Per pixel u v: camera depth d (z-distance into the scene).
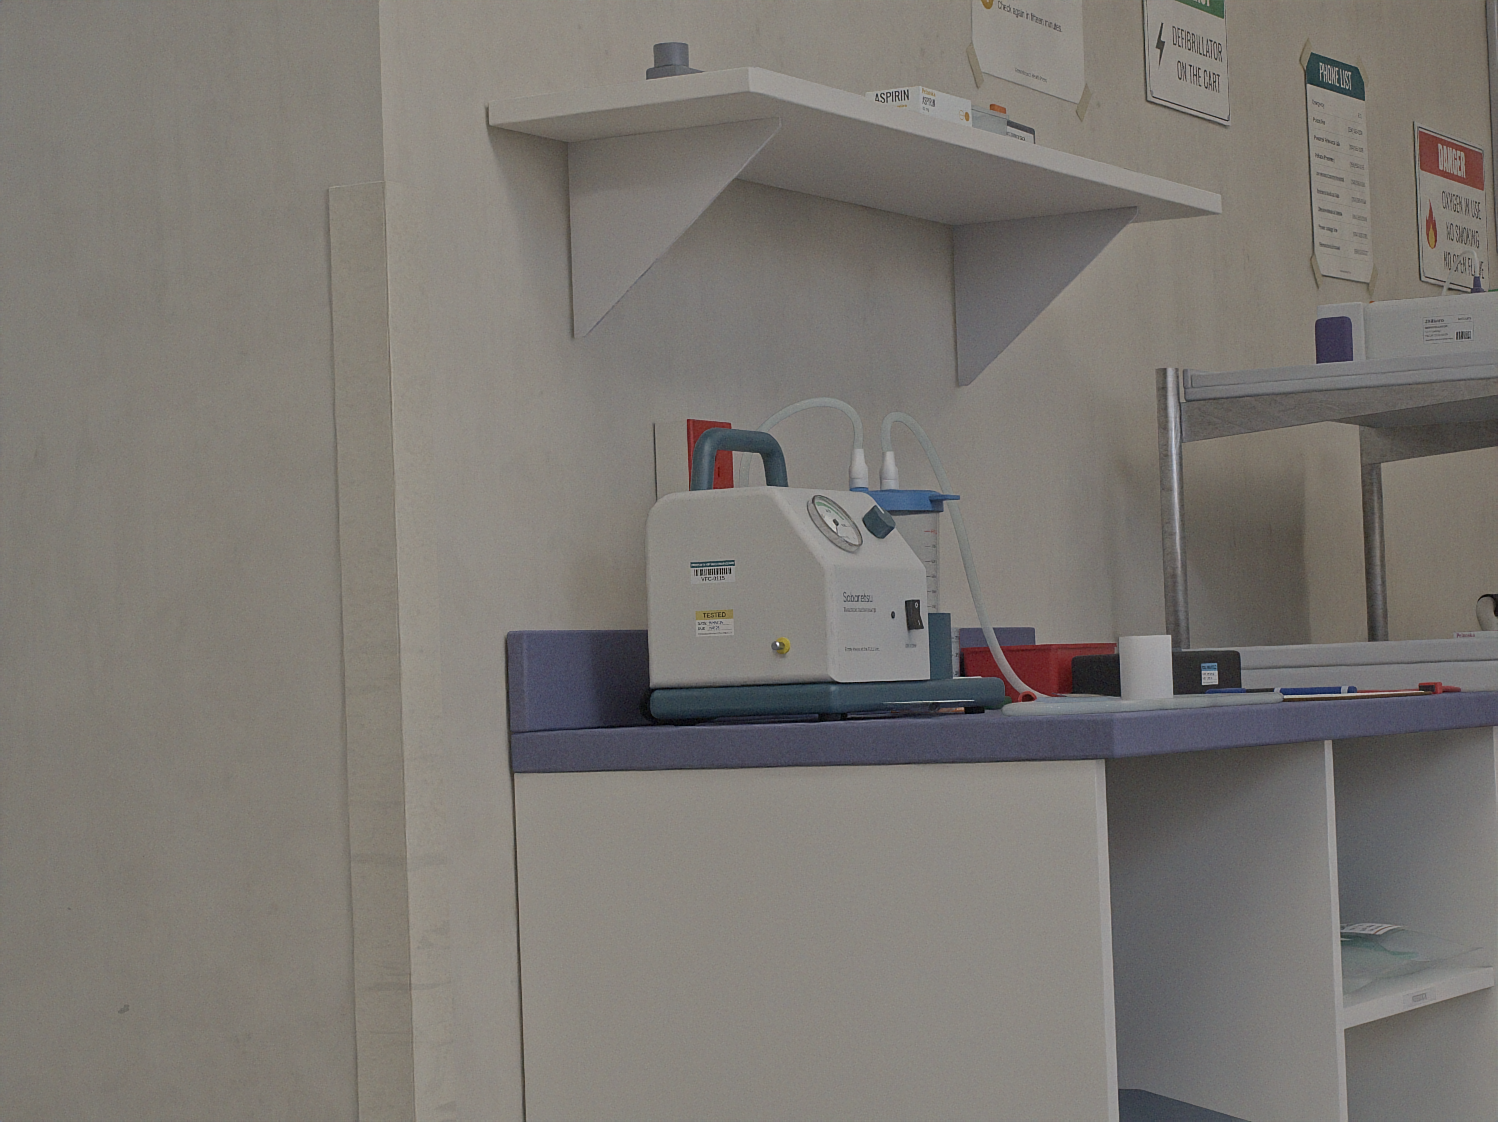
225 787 2.806
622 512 3.020
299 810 2.771
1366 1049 3.476
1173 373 3.818
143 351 2.850
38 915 2.896
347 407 2.750
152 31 2.849
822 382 3.343
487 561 2.837
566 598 2.936
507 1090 2.826
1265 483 4.320
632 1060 2.792
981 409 3.639
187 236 2.830
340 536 2.752
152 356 2.846
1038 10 3.806
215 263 2.816
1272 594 4.323
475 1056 2.789
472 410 2.829
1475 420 4.289
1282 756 3.037
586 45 3.005
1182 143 4.142
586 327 2.953
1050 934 2.621
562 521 2.937
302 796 2.770
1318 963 3.020
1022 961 2.631
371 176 2.745
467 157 2.840
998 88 3.712
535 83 2.933
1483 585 5.034
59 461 2.890
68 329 2.887
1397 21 4.828
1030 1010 2.628
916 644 2.900
